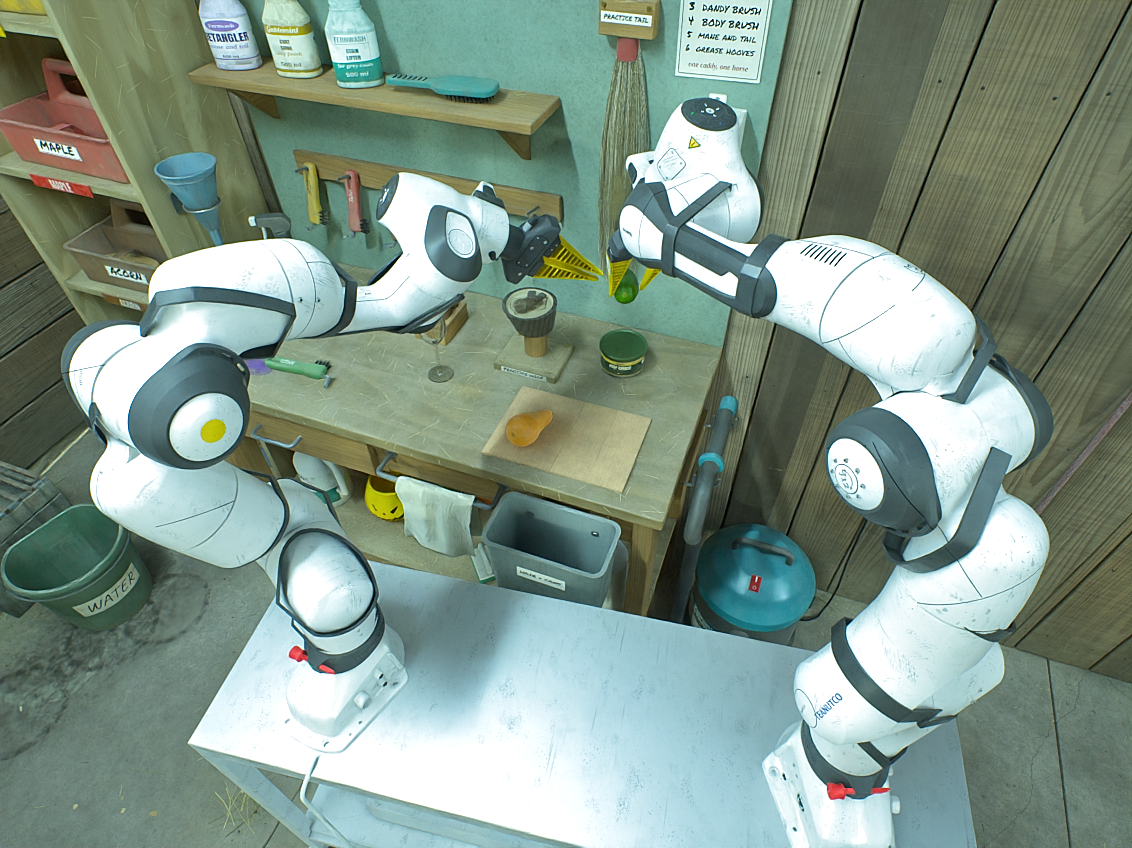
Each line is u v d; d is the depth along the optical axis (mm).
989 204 1186
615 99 1248
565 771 1035
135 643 2008
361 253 1788
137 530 688
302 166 1633
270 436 1565
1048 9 980
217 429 623
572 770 1036
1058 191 1135
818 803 929
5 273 2240
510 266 1058
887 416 588
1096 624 1790
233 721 1089
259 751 1056
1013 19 1002
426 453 1360
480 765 1041
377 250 1761
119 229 1811
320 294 725
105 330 669
